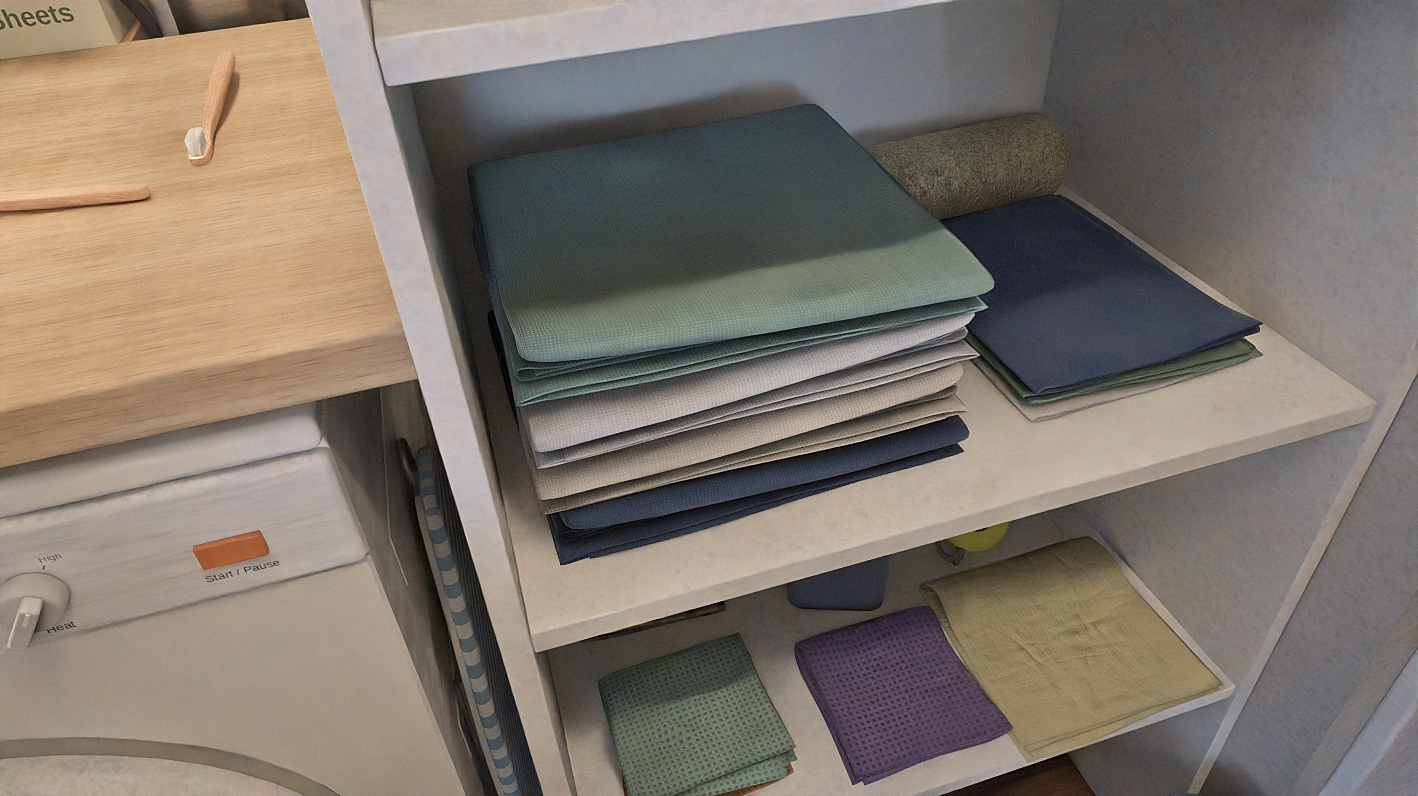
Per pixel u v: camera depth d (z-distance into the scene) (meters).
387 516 0.645
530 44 0.354
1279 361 0.712
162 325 0.457
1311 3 0.651
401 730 0.641
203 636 0.541
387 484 0.672
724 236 0.615
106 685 0.541
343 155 0.610
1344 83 0.641
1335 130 0.655
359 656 0.587
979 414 0.682
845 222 0.617
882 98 0.907
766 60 0.850
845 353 0.554
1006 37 0.908
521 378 0.518
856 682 0.892
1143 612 0.946
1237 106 0.731
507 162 0.698
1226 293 0.784
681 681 0.881
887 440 0.622
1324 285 0.691
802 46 0.852
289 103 0.692
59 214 0.562
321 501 0.503
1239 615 0.855
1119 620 0.938
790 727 0.870
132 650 0.531
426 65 0.347
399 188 0.367
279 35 0.830
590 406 0.532
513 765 0.816
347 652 0.582
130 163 0.618
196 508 0.482
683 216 0.643
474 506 0.472
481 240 0.660
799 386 0.572
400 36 0.339
